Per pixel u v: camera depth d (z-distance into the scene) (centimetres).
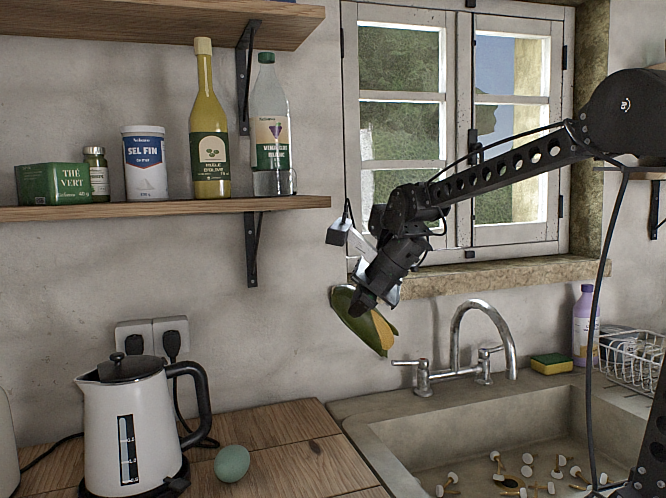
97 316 104.2
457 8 135.8
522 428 124.7
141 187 88.4
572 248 156.5
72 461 95.0
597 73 143.1
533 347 142.3
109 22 87.9
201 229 109.2
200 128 88.7
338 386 124.1
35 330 101.6
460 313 122.3
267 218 114.5
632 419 111.6
